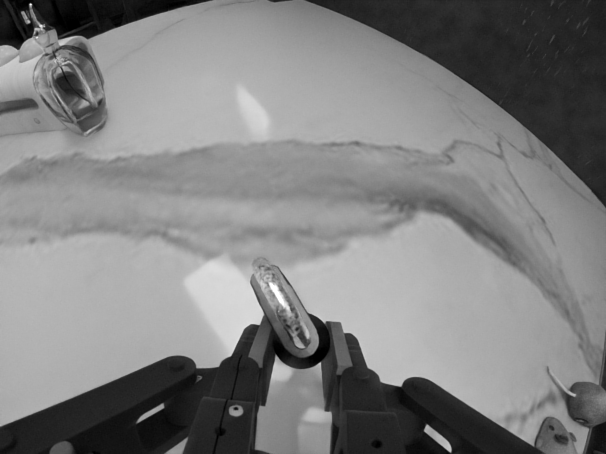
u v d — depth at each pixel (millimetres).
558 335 200
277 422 154
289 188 250
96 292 178
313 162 270
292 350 87
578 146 331
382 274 217
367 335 191
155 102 301
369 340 189
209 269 203
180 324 178
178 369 65
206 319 183
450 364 183
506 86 391
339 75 372
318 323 93
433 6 397
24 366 136
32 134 258
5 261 173
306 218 236
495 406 165
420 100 368
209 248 211
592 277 244
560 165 360
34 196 212
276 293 63
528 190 303
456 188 280
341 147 287
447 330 197
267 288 64
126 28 446
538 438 146
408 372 178
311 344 88
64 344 153
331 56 406
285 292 64
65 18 1701
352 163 276
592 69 248
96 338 161
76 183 227
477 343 193
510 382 176
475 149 326
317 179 259
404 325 197
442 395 63
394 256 227
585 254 262
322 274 212
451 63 448
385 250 229
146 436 56
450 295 213
